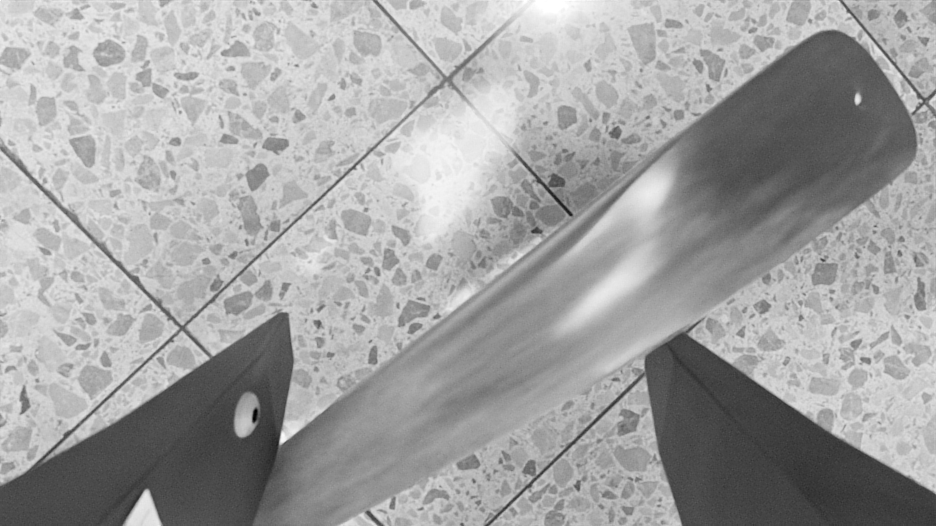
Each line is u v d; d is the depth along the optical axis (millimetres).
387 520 190
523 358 107
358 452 114
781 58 111
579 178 191
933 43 197
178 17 180
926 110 198
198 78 181
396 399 112
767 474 85
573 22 188
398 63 185
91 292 181
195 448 92
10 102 177
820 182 110
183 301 183
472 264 189
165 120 181
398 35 185
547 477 194
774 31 193
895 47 196
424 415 110
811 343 198
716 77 192
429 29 185
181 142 181
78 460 84
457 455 111
